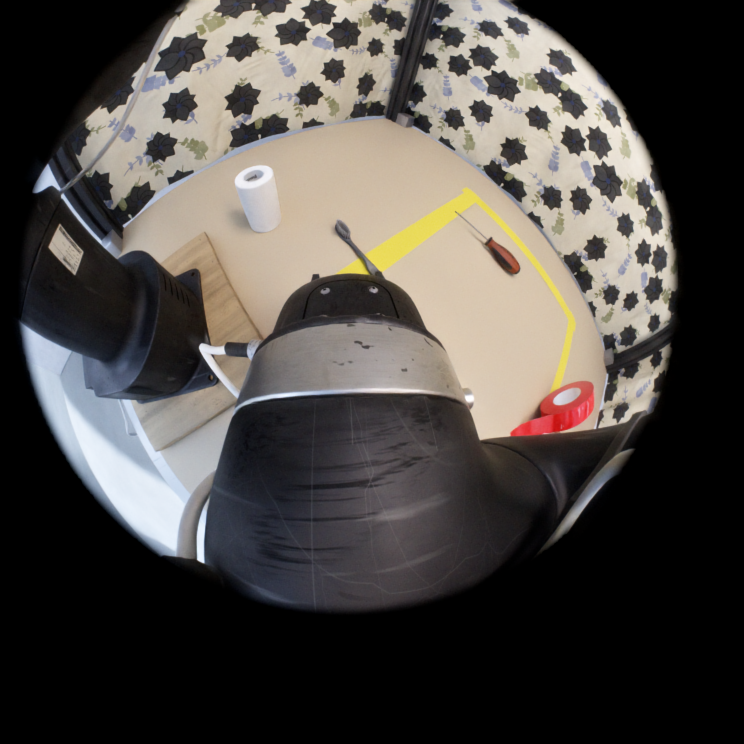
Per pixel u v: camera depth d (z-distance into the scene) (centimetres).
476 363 20.1
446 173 36.5
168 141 19.9
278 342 5.0
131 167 17.1
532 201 34.1
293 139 35.6
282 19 10.8
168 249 21.5
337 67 26.6
